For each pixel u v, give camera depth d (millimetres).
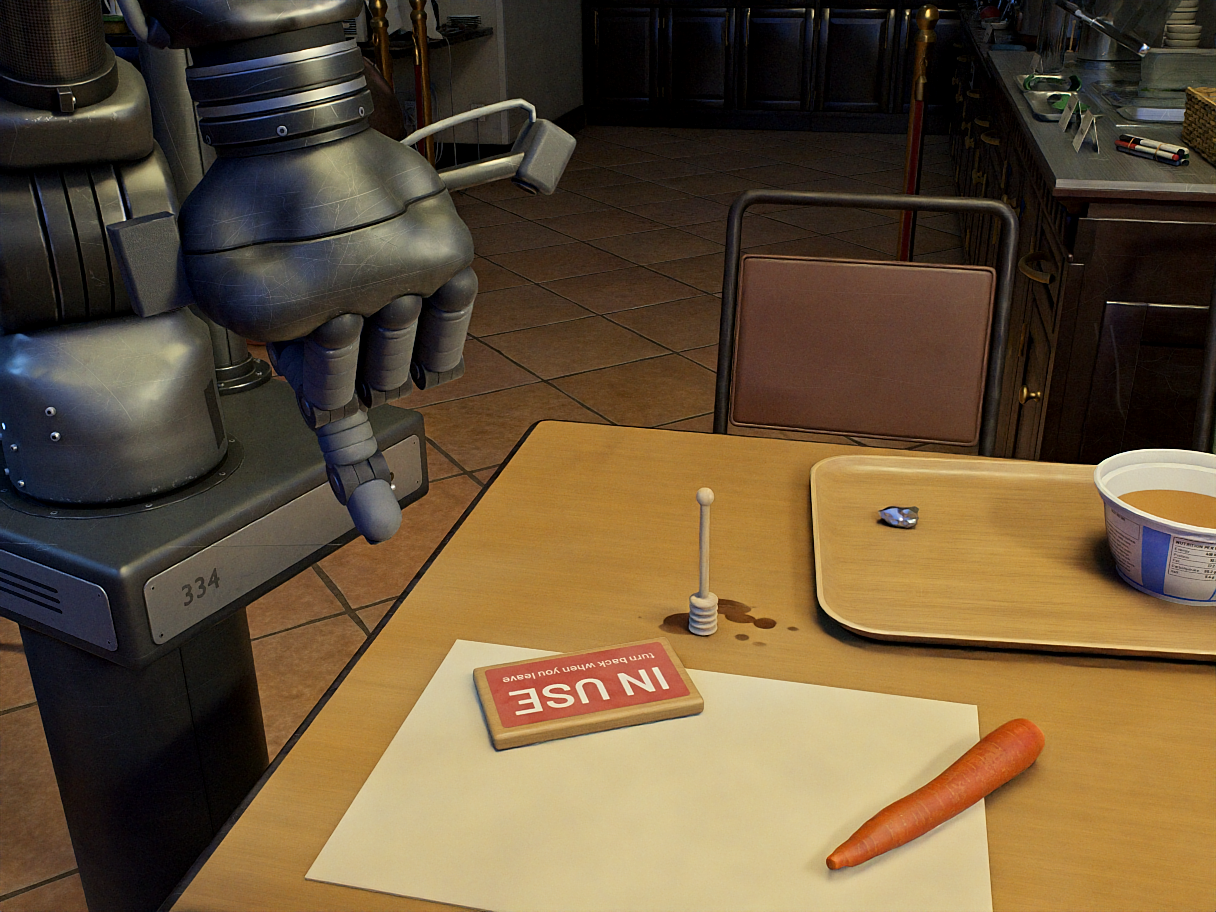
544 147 462
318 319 400
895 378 1458
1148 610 856
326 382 430
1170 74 2500
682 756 714
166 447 840
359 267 397
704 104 7386
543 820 664
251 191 397
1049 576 902
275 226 398
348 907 608
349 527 944
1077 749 720
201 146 976
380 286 405
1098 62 2921
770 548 954
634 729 739
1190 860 634
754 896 611
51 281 777
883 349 1457
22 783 1797
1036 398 1818
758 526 989
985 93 3865
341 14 394
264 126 390
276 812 674
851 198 1439
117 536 800
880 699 765
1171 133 1940
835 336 1469
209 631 927
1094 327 1674
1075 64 2884
